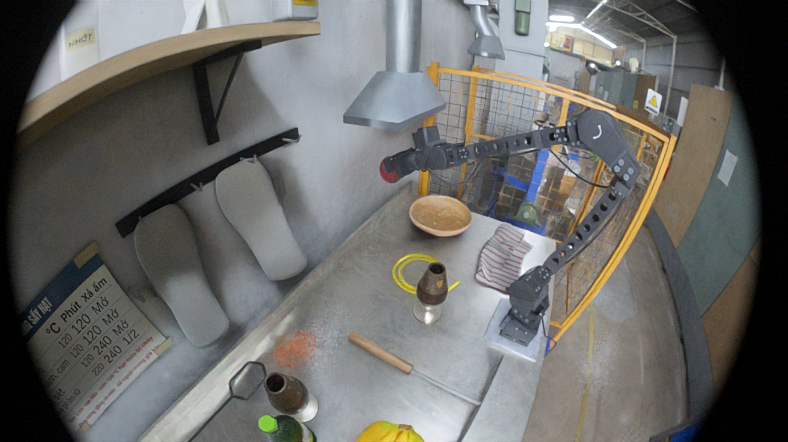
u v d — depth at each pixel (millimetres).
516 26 1423
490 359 564
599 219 353
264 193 506
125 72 116
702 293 920
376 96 563
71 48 66
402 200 1138
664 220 1899
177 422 355
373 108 556
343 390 511
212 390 460
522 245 905
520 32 1429
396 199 1077
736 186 593
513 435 395
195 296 403
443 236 957
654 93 2176
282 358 566
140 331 332
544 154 1063
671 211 1757
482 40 1011
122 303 294
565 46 11991
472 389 504
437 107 687
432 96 653
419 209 1026
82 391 167
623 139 300
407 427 378
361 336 606
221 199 458
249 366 535
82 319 205
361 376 542
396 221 1031
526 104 1812
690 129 1314
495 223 1024
